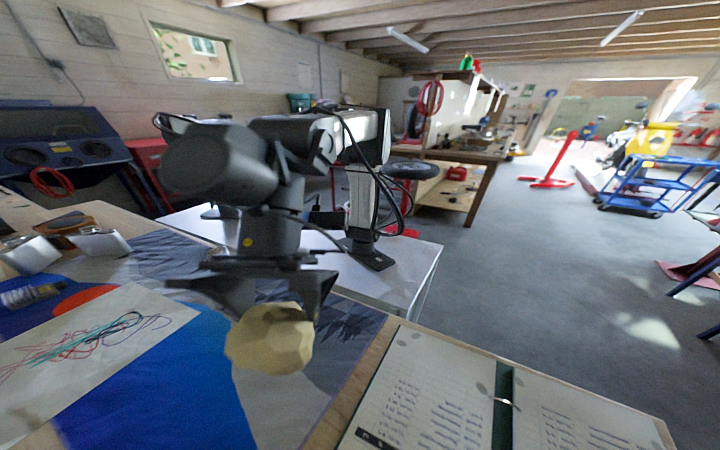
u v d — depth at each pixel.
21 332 0.403
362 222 0.574
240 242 0.217
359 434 0.280
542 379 0.341
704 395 1.033
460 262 1.884
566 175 4.417
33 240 0.544
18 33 1.643
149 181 2.280
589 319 1.396
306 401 0.318
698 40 3.626
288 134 0.223
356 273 0.620
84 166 1.792
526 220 2.612
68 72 1.876
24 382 0.332
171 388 0.329
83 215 0.716
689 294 1.602
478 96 3.381
